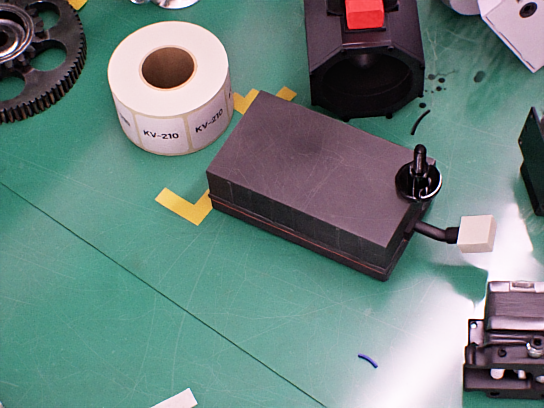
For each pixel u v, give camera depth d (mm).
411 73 921
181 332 860
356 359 842
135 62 923
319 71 898
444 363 837
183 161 934
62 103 969
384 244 832
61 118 961
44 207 919
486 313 824
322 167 866
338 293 869
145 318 867
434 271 874
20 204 922
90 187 926
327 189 857
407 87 926
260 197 862
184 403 831
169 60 942
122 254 895
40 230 909
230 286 877
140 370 846
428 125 939
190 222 906
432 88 957
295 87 965
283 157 873
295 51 983
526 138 886
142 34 936
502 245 882
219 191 884
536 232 886
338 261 876
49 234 907
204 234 900
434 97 953
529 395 813
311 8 923
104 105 965
